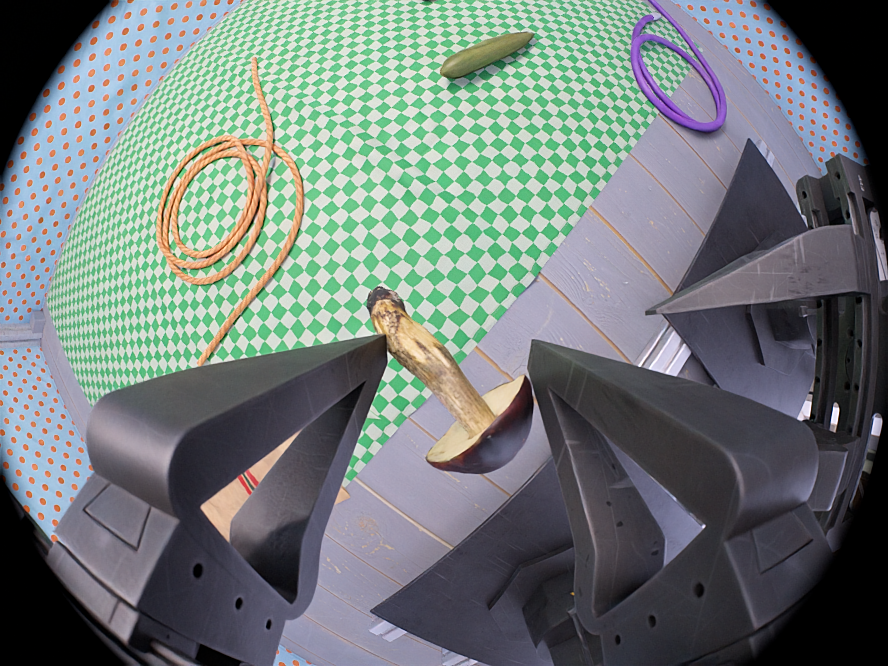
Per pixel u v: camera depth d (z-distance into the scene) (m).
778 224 0.319
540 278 0.374
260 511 0.055
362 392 0.082
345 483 0.380
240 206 0.378
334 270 0.377
